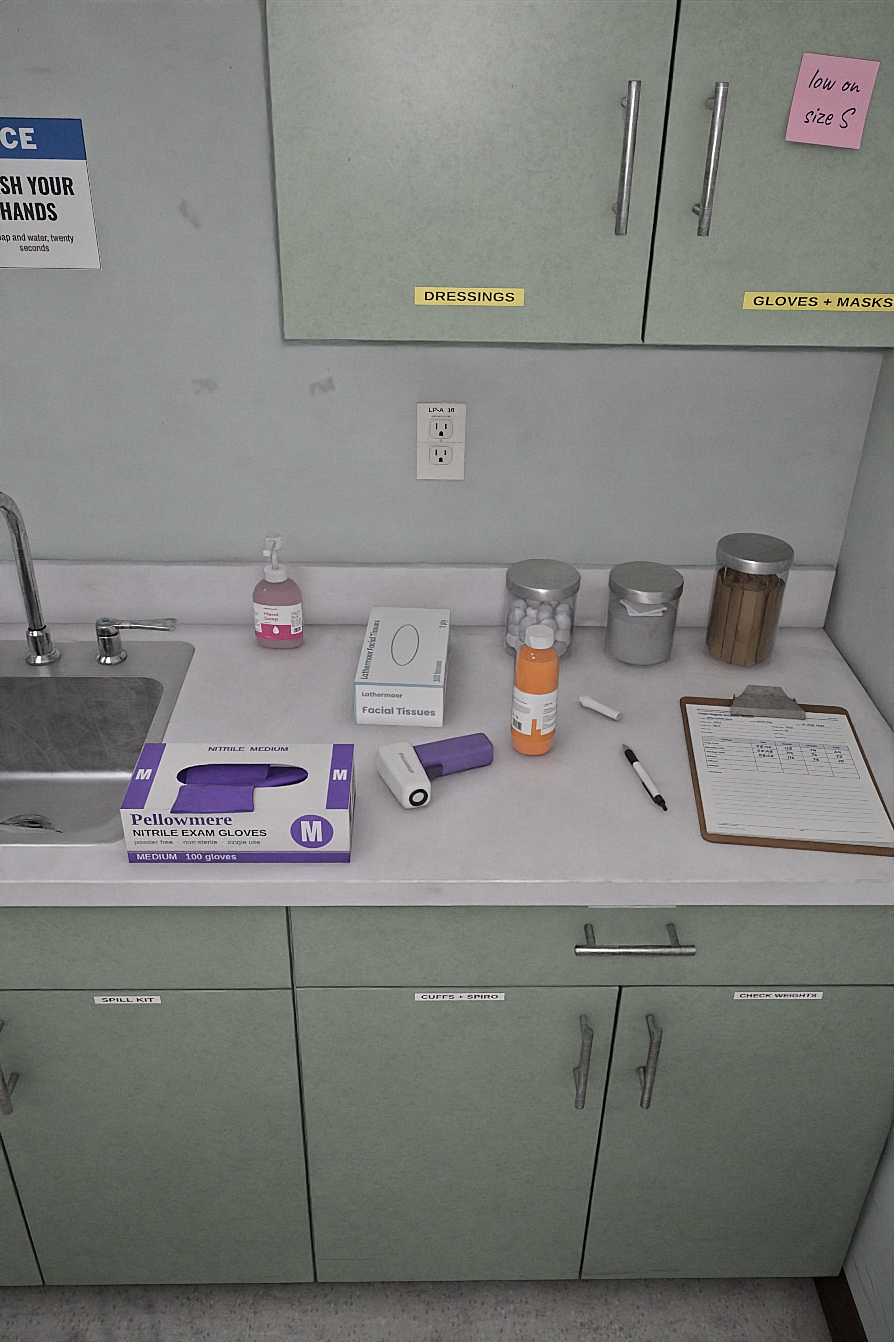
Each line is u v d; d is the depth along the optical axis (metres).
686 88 1.058
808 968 1.305
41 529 1.630
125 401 1.534
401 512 1.629
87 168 1.381
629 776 1.363
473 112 1.065
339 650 1.625
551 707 1.363
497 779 1.352
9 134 1.359
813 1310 1.696
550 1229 1.561
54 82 1.332
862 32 1.037
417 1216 1.538
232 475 1.594
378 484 1.606
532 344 1.507
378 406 1.546
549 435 1.573
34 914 1.234
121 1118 1.416
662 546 1.667
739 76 1.054
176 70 1.328
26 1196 1.495
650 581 1.562
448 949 1.276
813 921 1.266
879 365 1.532
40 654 1.565
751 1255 1.605
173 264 1.443
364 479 1.601
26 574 1.507
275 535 1.555
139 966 1.279
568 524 1.645
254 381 1.524
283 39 1.030
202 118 1.356
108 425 1.551
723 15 1.028
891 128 1.080
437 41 1.033
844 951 1.292
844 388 1.548
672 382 1.538
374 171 1.090
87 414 1.543
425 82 1.051
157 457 1.577
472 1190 1.511
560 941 1.273
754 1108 1.435
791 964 1.301
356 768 1.367
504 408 1.552
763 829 1.267
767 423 1.572
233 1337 1.645
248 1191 1.501
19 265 1.438
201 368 1.513
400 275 1.141
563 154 1.085
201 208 1.408
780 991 1.324
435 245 1.126
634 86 1.018
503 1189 1.511
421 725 1.451
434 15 1.022
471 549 1.662
